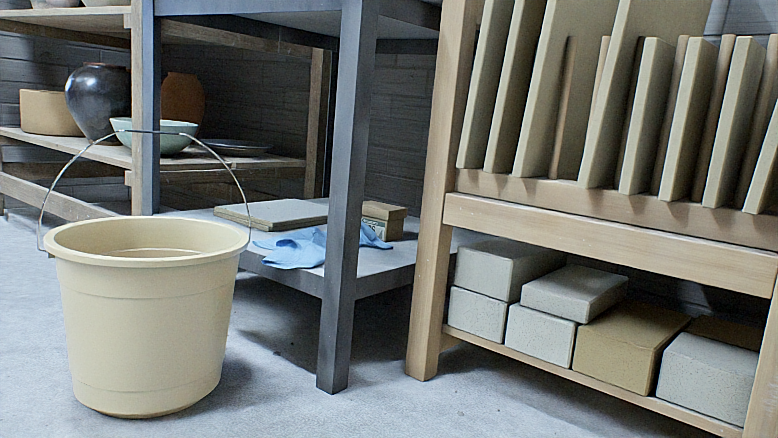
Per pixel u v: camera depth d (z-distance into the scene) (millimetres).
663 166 833
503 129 933
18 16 1735
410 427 922
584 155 842
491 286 1020
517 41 893
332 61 1695
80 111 1654
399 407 979
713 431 824
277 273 1062
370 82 921
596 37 989
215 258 842
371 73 919
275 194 1984
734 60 718
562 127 920
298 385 1022
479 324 1038
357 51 888
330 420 921
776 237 739
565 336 937
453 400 1019
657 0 861
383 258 1138
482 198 983
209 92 2160
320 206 1493
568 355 938
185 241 1052
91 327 824
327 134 1736
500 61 971
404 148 1623
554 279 1037
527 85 956
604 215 867
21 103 1843
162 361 848
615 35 800
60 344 1103
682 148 770
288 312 1360
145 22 1245
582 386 1121
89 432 840
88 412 889
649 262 809
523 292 987
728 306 1164
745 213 756
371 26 899
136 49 1315
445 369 1137
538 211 904
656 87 806
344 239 944
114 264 778
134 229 1026
